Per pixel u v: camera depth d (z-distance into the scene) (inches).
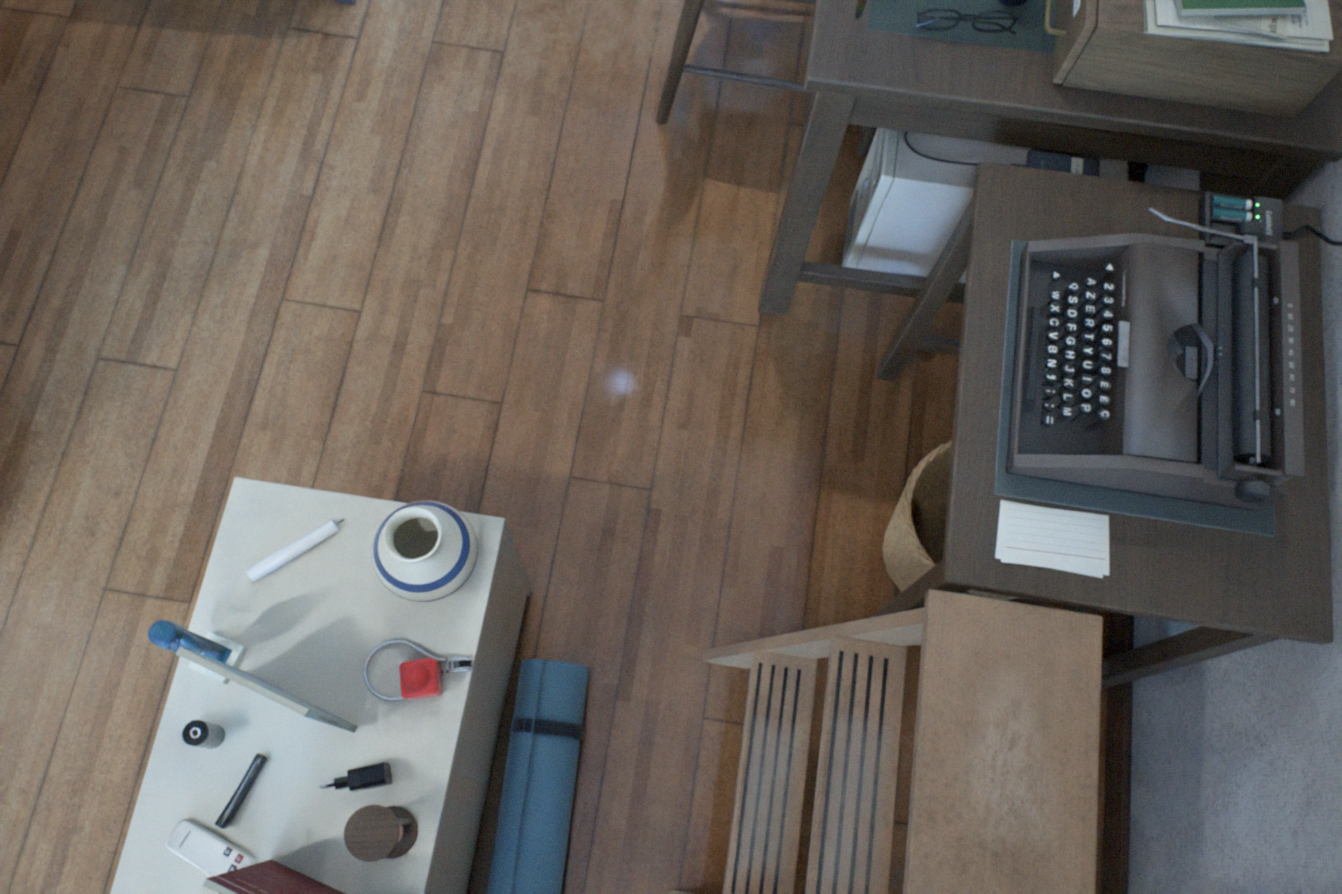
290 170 90.47
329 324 86.12
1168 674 70.39
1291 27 53.95
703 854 74.04
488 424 83.64
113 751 75.64
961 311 87.25
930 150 74.99
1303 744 54.88
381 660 59.18
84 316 86.03
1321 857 51.97
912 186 74.86
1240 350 51.87
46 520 80.77
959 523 53.93
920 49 59.50
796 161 68.89
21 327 85.65
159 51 93.98
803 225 73.97
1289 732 56.25
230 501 61.90
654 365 85.42
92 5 95.41
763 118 92.74
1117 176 74.51
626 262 88.26
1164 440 51.10
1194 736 65.84
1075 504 54.13
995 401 56.02
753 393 84.77
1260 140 58.07
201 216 88.98
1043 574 53.18
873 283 81.13
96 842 73.75
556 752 71.86
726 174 90.98
